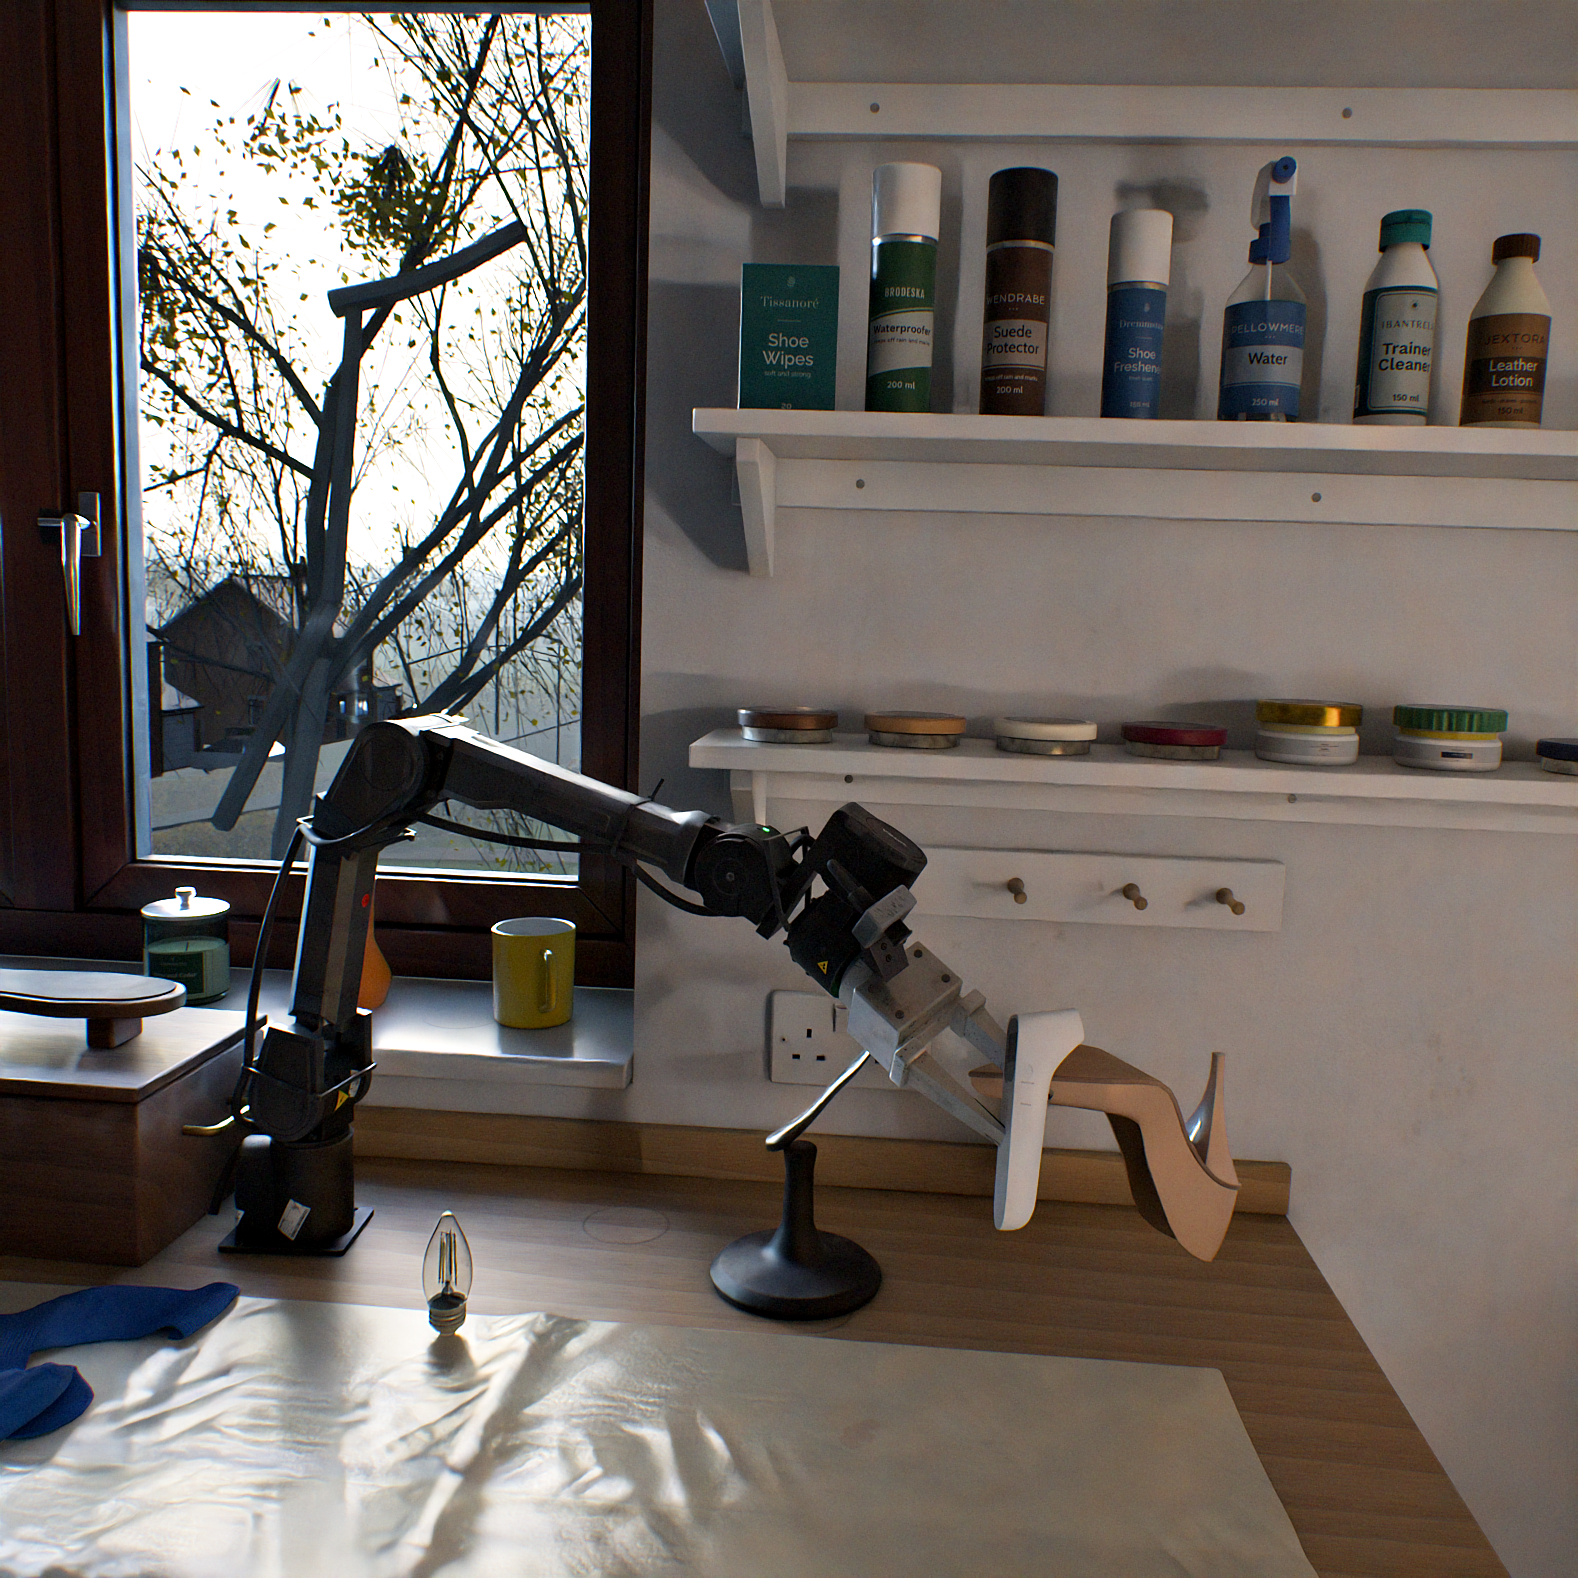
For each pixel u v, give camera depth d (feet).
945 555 3.945
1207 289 3.804
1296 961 4.015
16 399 4.809
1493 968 3.975
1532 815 3.844
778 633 4.008
